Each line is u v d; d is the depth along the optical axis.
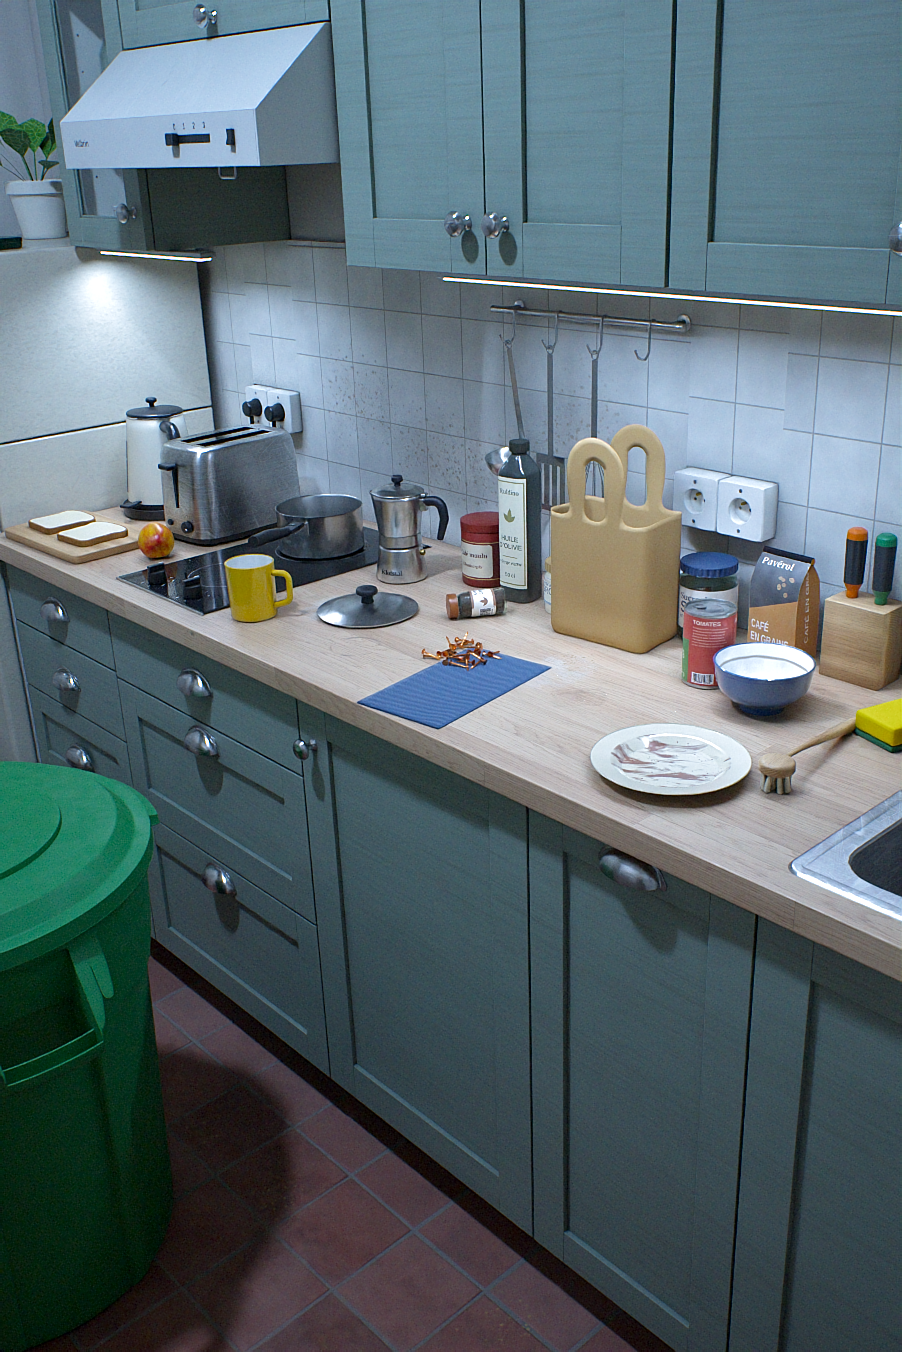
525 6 1.582
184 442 2.518
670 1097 1.590
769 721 1.692
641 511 1.965
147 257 2.721
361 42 1.801
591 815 1.490
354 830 1.963
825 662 1.819
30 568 2.505
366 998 2.087
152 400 2.690
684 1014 1.527
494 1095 1.887
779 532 1.906
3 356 2.567
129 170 2.344
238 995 2.434
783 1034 1.404
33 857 1.729
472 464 2.365
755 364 1.852
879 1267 1.410
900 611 1.756
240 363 2.834
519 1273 1.978
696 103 1.435
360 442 2.595
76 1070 1.749
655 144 1.490
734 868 1.357
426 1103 2.041
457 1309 1.920
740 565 1.977
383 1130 2.272
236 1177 2.180
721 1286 1.611
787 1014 1.391
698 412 1.952
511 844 1.668
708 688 1.792
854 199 1.338
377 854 1.934
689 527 2.029
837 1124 1.395
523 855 1.656
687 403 1.962
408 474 2.511
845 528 1.821
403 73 1.769
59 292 2.611
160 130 1.984
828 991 1.349
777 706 1.679
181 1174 2.189
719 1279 1.610
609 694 1.790
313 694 1.865
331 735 1.918
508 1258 2.004
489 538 2.195
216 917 2.425
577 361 2.103
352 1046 2.158
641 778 1.543
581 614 1.973
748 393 1.876
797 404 1.820
